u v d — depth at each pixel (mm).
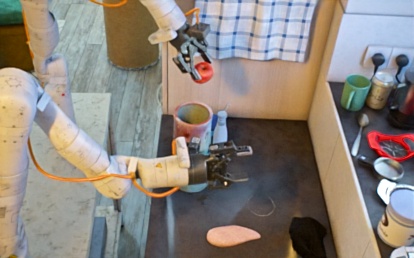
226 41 1674
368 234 1253
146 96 3523
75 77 3654
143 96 3522
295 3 1585
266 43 1674
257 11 1601
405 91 1476
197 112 1571
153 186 1155
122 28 3526
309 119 1940
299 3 1588
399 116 1527
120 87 3588
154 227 1547
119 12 3445
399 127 1544
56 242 1524
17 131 943
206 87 1877
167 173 1146
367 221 1264
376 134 1470
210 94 1900
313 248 1492
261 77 1844
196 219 1578
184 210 1603
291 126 1944
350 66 1677
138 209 2754
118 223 2505
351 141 1492
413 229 1154
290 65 1807
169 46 1758
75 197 1662
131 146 3131
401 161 1437
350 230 1393
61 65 1697
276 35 1671
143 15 3488
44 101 998
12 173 1018
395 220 1158
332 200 1582
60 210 1618
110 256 2345
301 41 1675
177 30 1321
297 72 1828
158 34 1306
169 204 1619
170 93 1898
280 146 1855
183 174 1150
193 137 1246
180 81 1860
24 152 1000
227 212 1606
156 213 1589
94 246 2265
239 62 1801
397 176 1386
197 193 1661
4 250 1168
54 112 1023
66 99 1790
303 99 1911
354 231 1359
